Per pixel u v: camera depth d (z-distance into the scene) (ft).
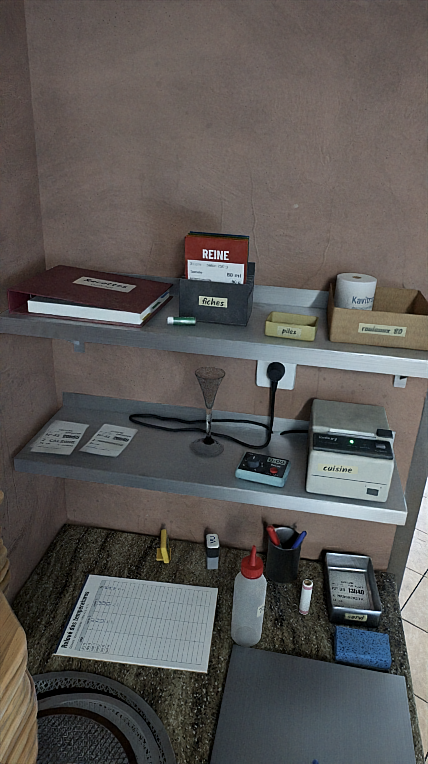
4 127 3.129
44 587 3.999
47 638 3.607
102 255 3.718
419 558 8.654
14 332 3.185
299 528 4.359
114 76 3.260
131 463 3.569
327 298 3.577
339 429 3.384
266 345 2.966
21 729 1.238
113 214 3.593
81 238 3.694
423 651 7.086
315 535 4.361
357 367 2.932
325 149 3.234
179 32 3.113
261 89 3.162
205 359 3.903
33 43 3.259
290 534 4.225
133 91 3.276
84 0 3.125
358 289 3.179
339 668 3.439
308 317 3.174
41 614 3.780
